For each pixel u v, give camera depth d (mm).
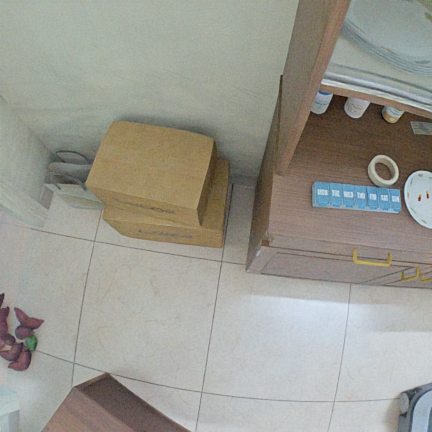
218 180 1275
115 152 1072
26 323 1329
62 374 1328
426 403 1062
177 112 1095
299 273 1242
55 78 946
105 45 794
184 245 1524
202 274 1484
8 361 1331
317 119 777
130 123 1105
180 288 1465
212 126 1155
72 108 1124
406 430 1092
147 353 1373
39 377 1316
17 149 1236
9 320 1400
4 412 1109
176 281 1474
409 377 1303
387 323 1396
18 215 1345
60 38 761
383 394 1285
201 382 1333
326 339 1385
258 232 1019
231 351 1377
